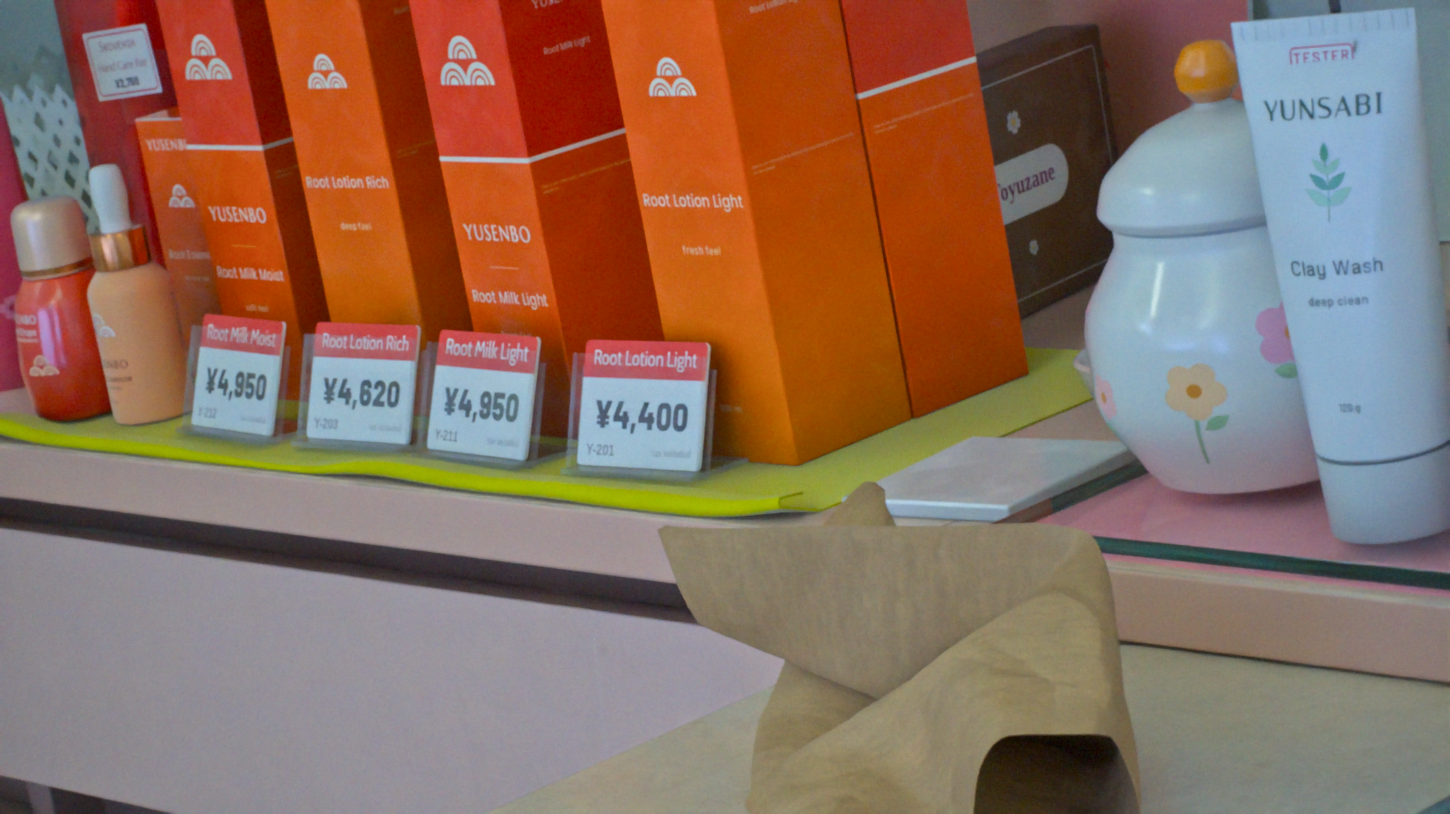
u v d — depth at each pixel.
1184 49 1.271
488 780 1.551
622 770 1.226
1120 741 1.038
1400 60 1.167
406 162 1.593
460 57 1.521
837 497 1.384
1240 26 1.193
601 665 1.479
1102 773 1.125
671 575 1.409
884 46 1.450
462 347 1.535
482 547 1.486
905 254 1.462
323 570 1.598
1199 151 1.254
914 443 1.436
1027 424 1.433
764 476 1.429
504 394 1.512
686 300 1.452
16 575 1.769
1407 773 1.101
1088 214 1.630
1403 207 1.173
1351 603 1.181
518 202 1.518
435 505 1.500
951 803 1.070
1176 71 1.271
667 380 1.451
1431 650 1.163
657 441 1.452
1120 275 1.273
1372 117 1.171
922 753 1.091
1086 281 1.629
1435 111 1.578
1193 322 1.248
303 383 1.680
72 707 1.766
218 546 1.717
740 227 1.420
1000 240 1.491
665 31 1.420
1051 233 1.610
